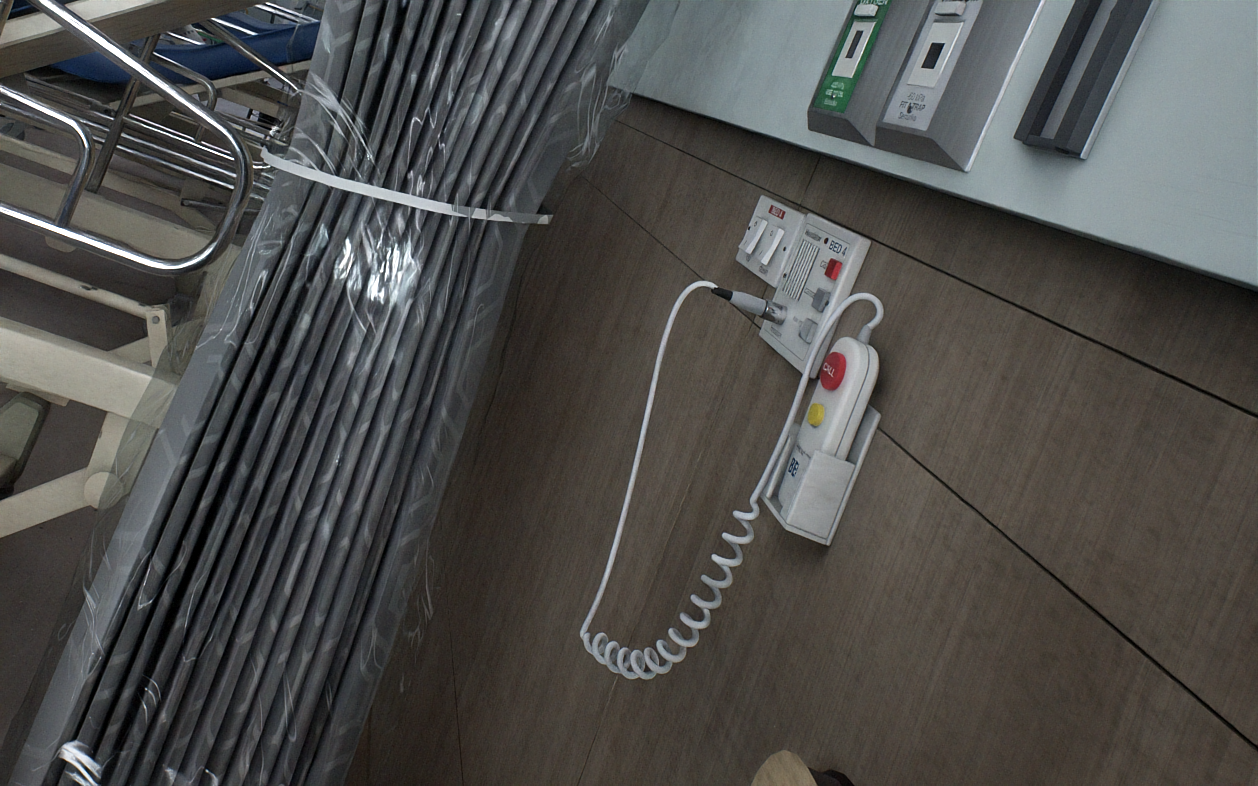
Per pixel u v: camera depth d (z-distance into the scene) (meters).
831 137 0.986
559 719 1.247
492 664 1.557
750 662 0.897
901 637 0.731
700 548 1.049
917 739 0.689
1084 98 0.652
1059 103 0.688
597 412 1.490
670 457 1.192
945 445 0.752
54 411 3.204
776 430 0.983
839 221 1.009
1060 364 0.678
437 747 1.684
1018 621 0.642
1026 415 0.690
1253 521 0.531
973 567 0.689
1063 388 0.668
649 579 1.137
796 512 0.837
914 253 0.871
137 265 1.498
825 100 0.977
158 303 4.403
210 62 3.828
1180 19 0.626
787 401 0.982
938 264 0.834
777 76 1.169
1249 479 0.539
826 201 1.049
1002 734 0.628
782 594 0.884
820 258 0.992
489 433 2.082
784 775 0.569
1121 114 0.640
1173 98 0.607
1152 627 0.561
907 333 0.840
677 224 1.447
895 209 0.922
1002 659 0.644
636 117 1.865
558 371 1.759
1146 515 0.585
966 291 0.790
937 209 0.863
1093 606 0.597
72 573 2.500
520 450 1.814
